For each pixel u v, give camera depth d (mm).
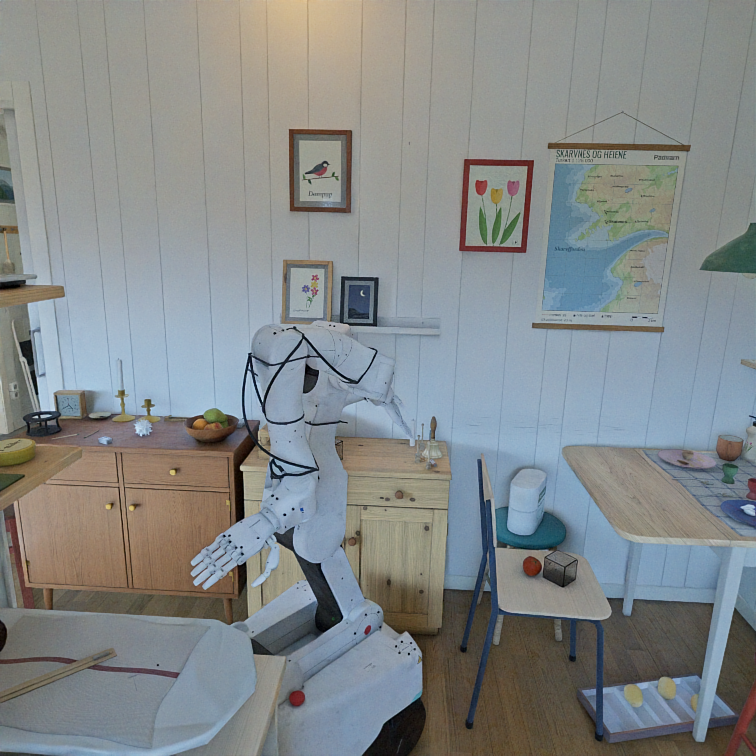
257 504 2167
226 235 2306
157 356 2445
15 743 827
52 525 2225
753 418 2366
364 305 2300
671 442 2410
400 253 2285
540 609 1772
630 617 2458
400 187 2227
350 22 2096
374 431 2471
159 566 2243
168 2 2114
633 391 2367
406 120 2165
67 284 2391
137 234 2325
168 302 2385
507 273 2280
